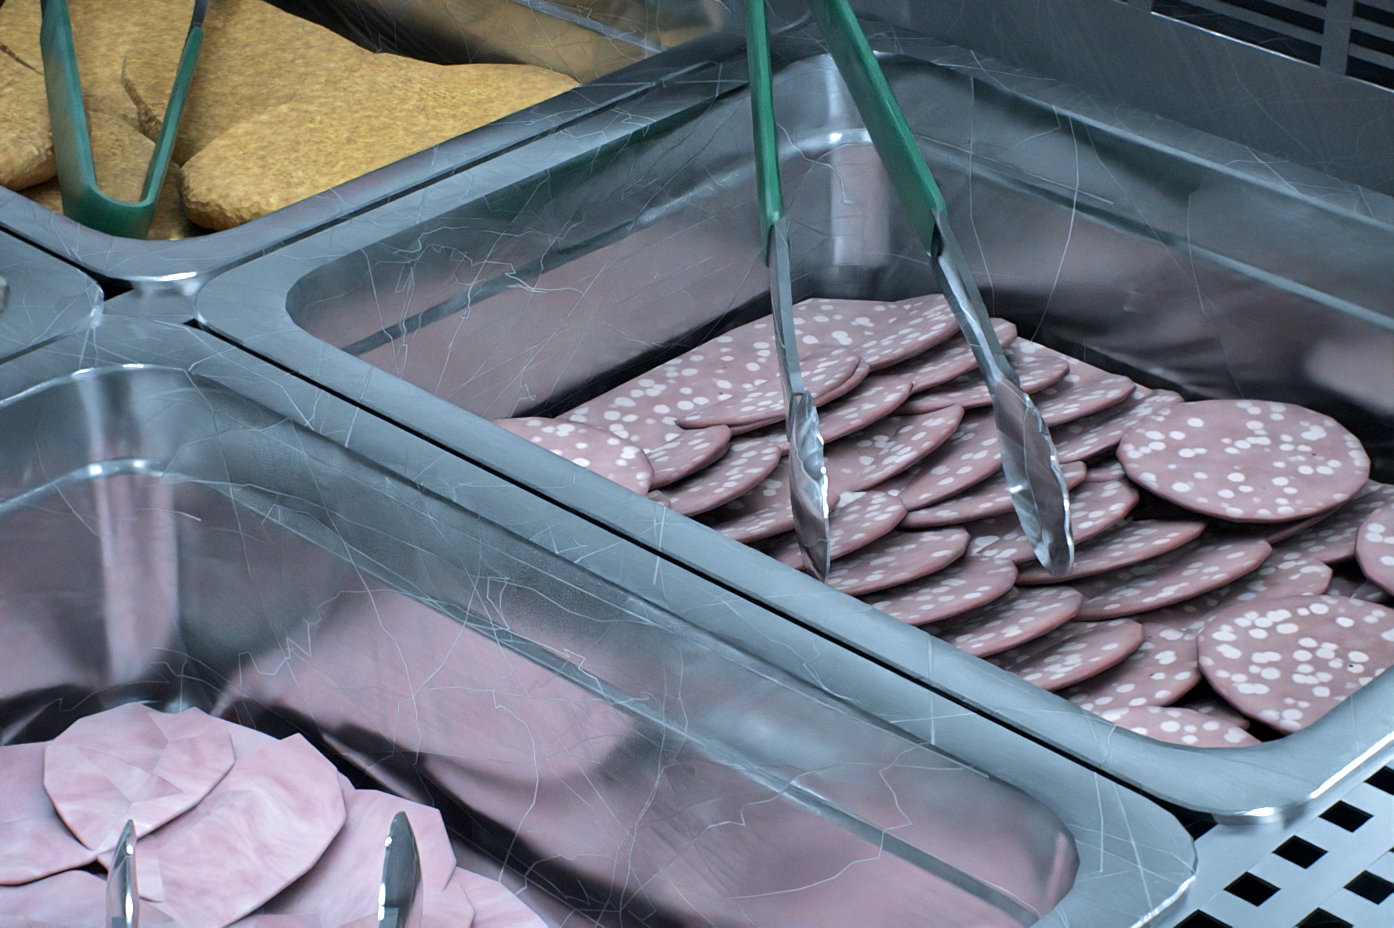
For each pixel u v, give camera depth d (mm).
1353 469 862
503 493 744
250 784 772
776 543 853
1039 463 831
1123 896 619
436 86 1024
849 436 900
